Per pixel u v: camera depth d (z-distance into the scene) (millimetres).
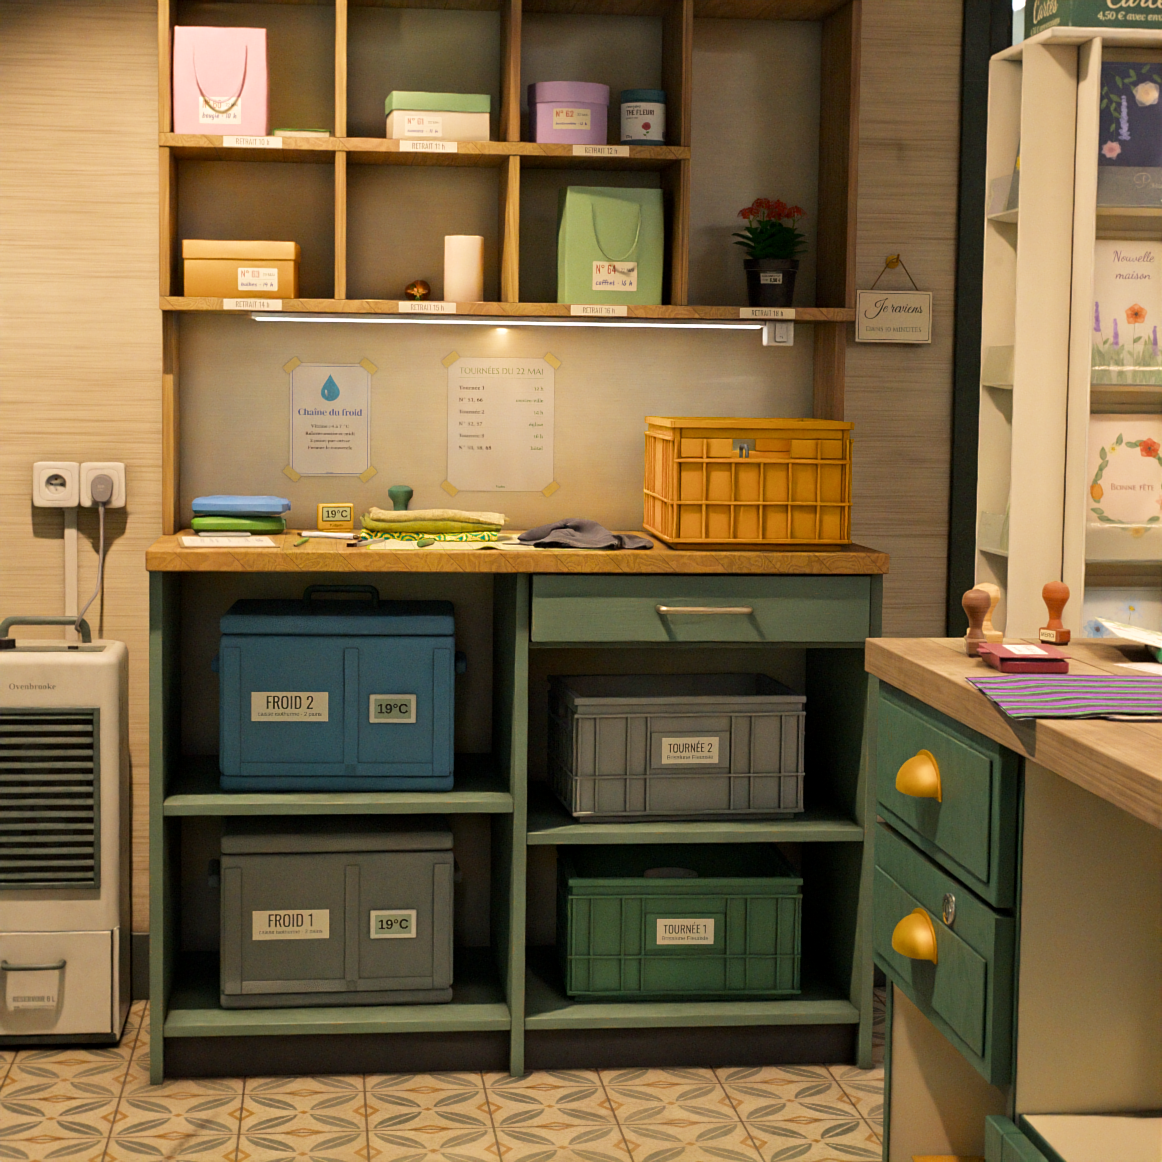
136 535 4257
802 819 3998
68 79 4174
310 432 4243
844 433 3847
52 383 4217
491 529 3976
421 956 3935
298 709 3877
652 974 3981
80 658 3939
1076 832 1944
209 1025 3810
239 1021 3832
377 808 3812
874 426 4402
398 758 3896
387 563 3744
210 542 3829
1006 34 4622
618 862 4253
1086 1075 1963
